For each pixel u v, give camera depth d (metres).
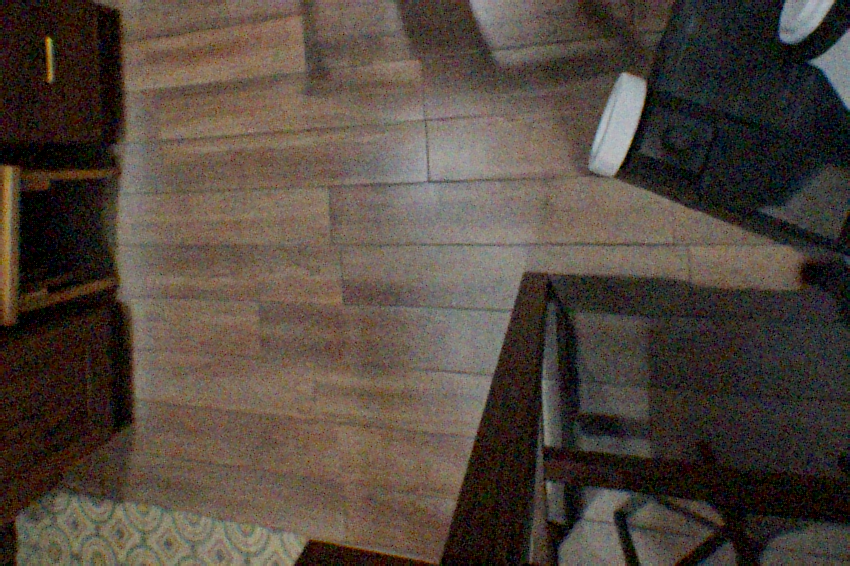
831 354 0.766
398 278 0.973
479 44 0.928
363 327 0.994
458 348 0.937
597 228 0.866
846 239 0.592
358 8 1.000
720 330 0.810
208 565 1.099
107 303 1.188
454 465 0.938
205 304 1.105
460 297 0.937
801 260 0.778
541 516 0.714
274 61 1.056
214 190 1.100
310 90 1.031
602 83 0.865
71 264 1.221
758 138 0.626
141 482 1.155
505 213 0.913
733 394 0.804
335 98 1.015
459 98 0.939
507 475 0.330
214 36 1.101
